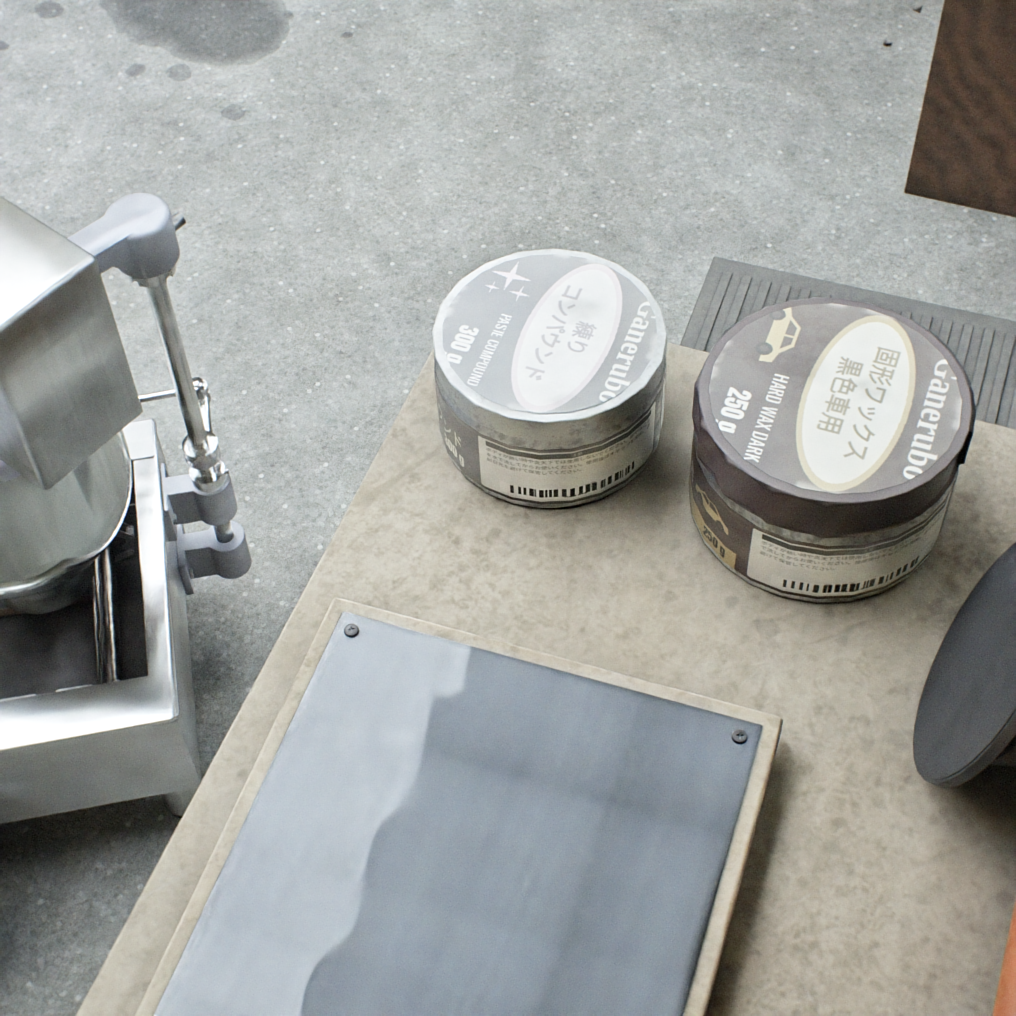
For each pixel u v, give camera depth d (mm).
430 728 774
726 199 2239
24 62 2440
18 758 1521
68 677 1691
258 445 2011
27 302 1126
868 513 784
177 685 1539
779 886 752
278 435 2019
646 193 2250
